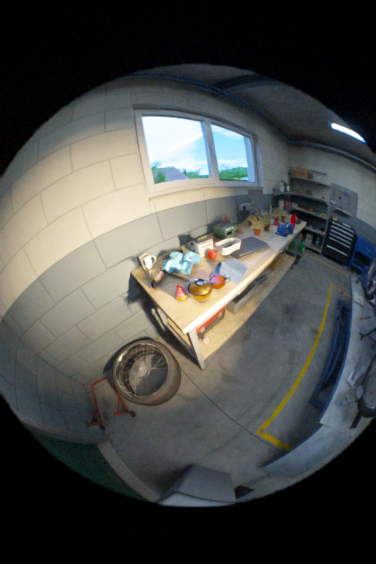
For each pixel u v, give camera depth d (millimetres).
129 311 1145
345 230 1529
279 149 1452
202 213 1196
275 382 936
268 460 306
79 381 961
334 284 1656
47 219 424
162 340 1500
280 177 1843
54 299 637
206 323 1142
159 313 1266
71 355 842
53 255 548
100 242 758
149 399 798
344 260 1831
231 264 861
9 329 285
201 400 949
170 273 857
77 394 762
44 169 216
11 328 313
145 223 914
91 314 900
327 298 1493
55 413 289
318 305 1455
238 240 968
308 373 877
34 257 439
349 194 1135
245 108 575
